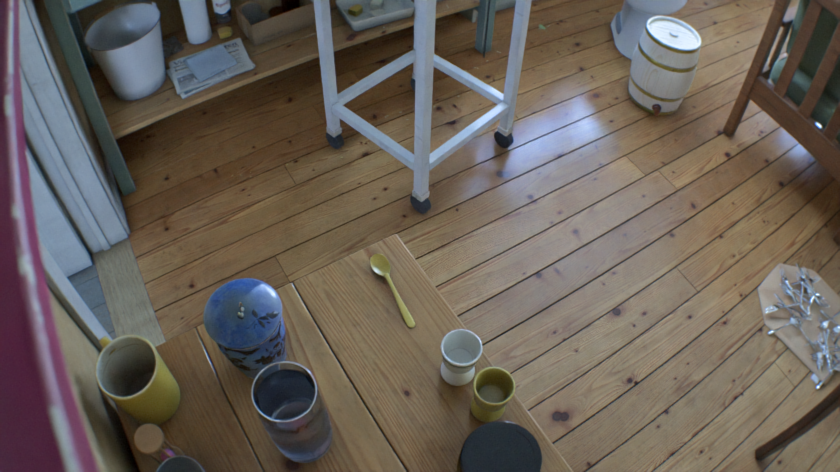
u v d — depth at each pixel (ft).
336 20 7.353
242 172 6.815
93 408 2.040
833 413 4.951
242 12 7.046
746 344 5.495
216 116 7.401
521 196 6.636
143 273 5.957
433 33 4.759
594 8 9.095
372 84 6.812
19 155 0.560
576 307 5.791
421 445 2.165
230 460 2.103
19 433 0.365
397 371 2.349
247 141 7.121
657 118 7.500
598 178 6.820
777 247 6.243
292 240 6.242
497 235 6.310
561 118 7.424
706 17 9.211
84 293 5.781
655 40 6.819
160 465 1.928
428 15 4.571
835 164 5.906
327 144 7.087
